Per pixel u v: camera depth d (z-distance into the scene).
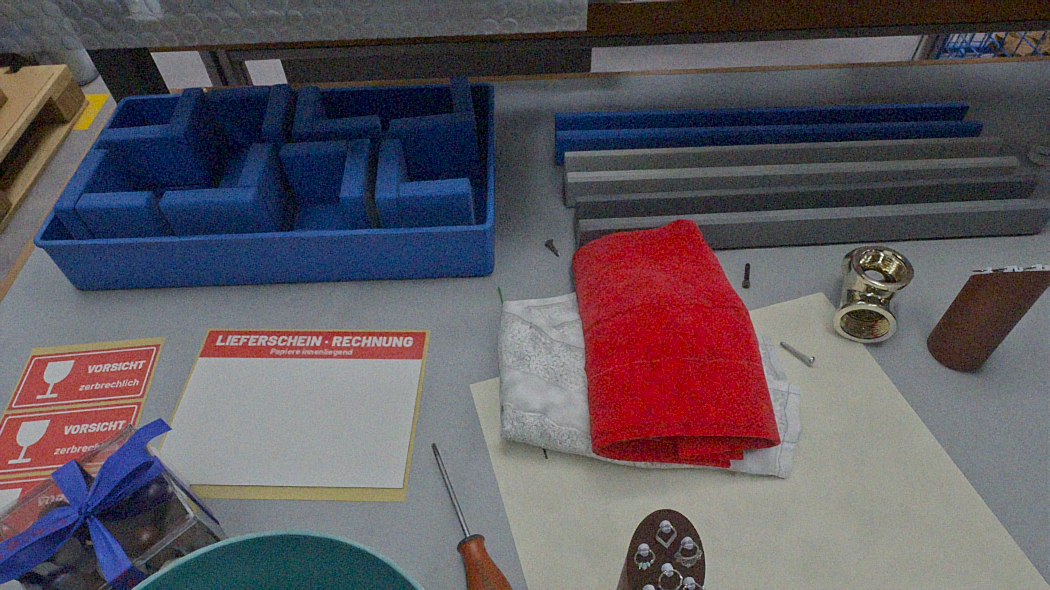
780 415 0.459
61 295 0.571
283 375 0.510
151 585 0.299
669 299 0.465
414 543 0.426
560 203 0.627
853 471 0.449
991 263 0.564
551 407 0.444
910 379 0.494
